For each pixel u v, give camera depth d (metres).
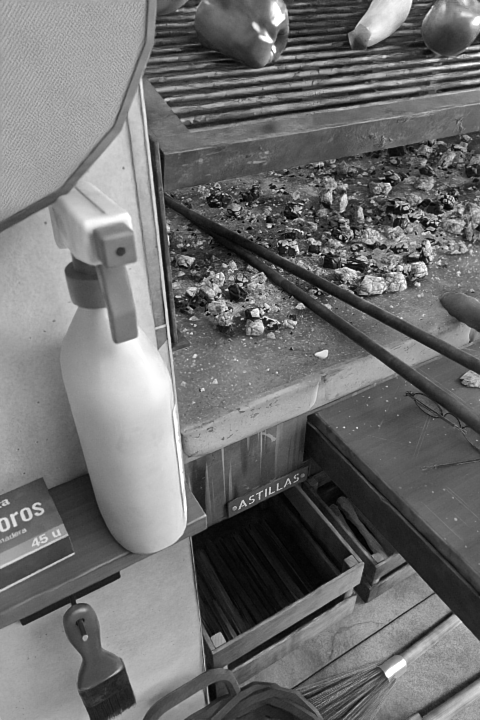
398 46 0.718
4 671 0.543
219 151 0.499
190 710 0.842
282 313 0.658
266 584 1.188
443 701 1.021
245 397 0.531
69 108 0.250
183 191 0.987
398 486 0.512
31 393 0.385
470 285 0.711
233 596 1.181
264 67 0.617
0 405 0.378
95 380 0.301
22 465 0.416
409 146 1.204
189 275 0.725
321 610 1.157
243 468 0.573
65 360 0.327
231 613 1.136
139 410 0.304
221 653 0.916
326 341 0.608
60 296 0.357
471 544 0.460
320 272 0.721
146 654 0.674
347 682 1.015
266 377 0.557
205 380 0.553
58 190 0.266
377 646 1.104
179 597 0.643
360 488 0.548
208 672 0.729
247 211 0.884
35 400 0.390
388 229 0.843
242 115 0.547
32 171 0.256
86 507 0.423
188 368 0.569
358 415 0.592
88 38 0.239
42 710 0.621
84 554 0.389
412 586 1.209
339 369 0.568
